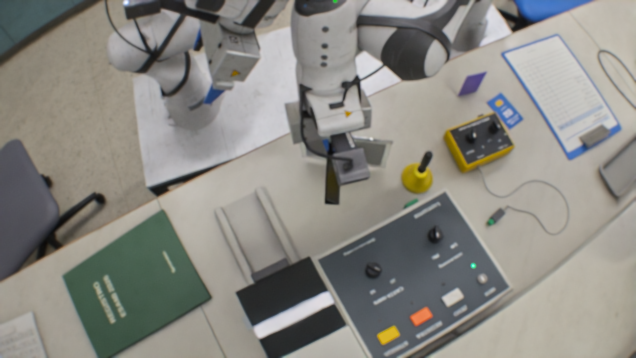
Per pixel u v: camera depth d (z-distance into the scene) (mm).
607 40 1047
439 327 692
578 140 921
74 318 784
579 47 1032
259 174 904
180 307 786
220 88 532
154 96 1212
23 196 1193
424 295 723
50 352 750
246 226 860
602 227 828
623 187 867
